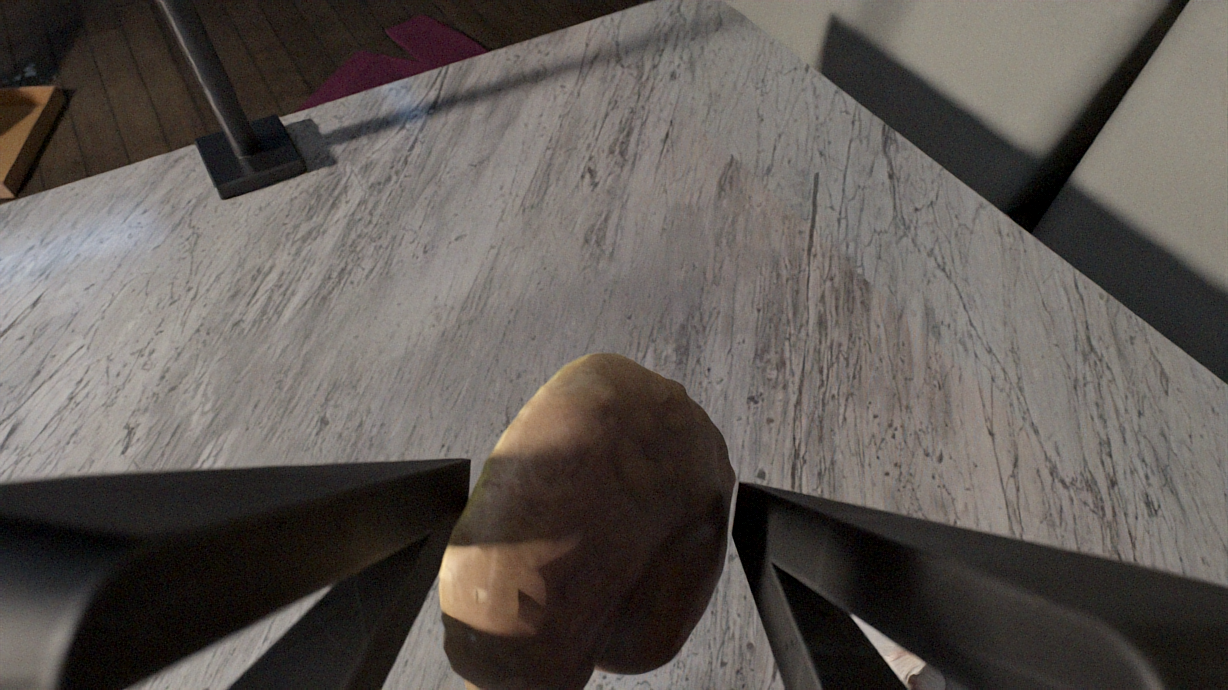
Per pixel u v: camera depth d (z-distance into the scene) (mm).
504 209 471
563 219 468
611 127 526
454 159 499
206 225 453
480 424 375
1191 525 357
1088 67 577
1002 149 675
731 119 537
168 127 1563
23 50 1710
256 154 476
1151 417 394
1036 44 601
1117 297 642
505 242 454
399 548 85
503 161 499
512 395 387
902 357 412
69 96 1613
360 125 517
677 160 507
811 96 558
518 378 393
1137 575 55
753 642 316
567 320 418
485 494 85
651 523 93
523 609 84
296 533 59
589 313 422
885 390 398
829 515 79
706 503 100
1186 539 352
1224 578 341
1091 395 401
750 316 425
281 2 1878
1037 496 363
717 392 393
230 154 475
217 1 1869
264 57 1730
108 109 1592
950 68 684
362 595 86
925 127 742
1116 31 547
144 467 354
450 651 88
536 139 515
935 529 73
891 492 361
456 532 85
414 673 303
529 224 464
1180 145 540
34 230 444
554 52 581
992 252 465
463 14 1877
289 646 78
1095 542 350
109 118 1573
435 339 407
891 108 770
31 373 383
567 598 86
